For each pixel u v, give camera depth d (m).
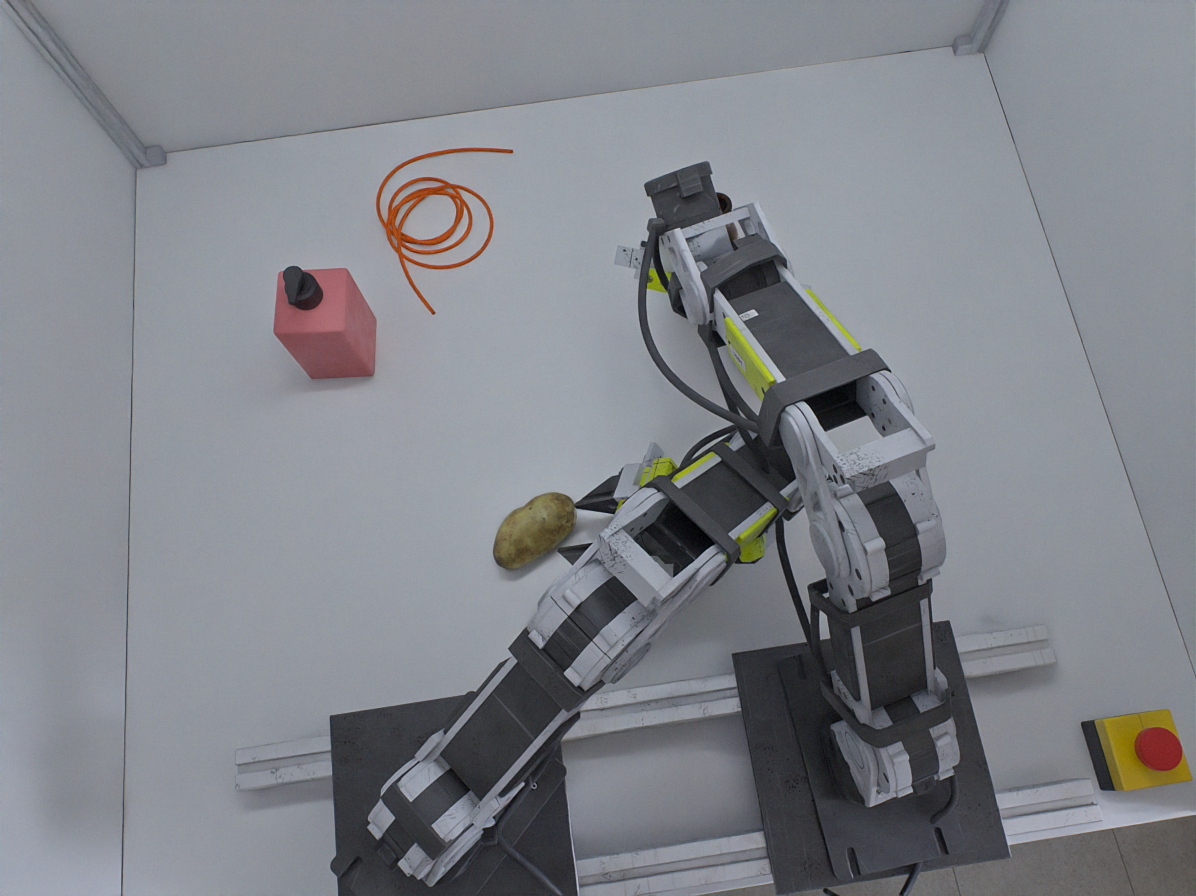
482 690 0.762
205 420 1.122
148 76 1.120
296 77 1.156
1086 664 1.011
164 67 1.110
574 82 1.236
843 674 0.770
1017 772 0.977
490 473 1.094
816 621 0.759
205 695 1.019
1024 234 1.181
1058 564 1.046
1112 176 1.023
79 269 1.056
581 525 1.072
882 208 1.197
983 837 0.915
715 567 0.689
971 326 1.142
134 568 1.066
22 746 0.836
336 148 1.243
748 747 0.991
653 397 1.120
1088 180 1.069
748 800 0.974
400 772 0.788
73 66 1.069
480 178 1.224
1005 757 0.982
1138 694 1.000
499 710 0.755
